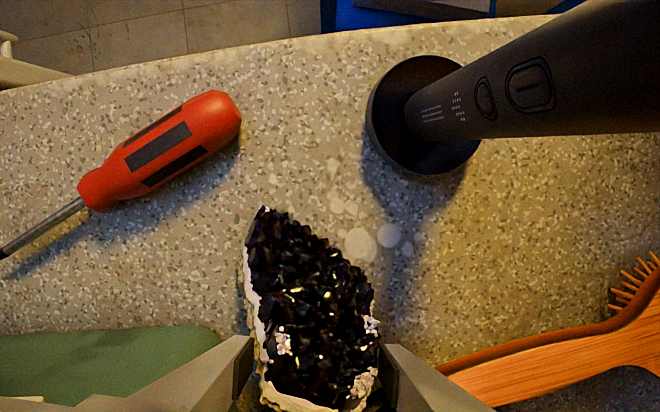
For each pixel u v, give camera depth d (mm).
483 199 231
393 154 206
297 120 224
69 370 177
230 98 211
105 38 1074
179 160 202
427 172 207
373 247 233
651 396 249
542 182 230
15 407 55
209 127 196
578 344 199
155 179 205
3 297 232
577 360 200
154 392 86
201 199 228
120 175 197
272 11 1078
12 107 219
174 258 231
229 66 220
